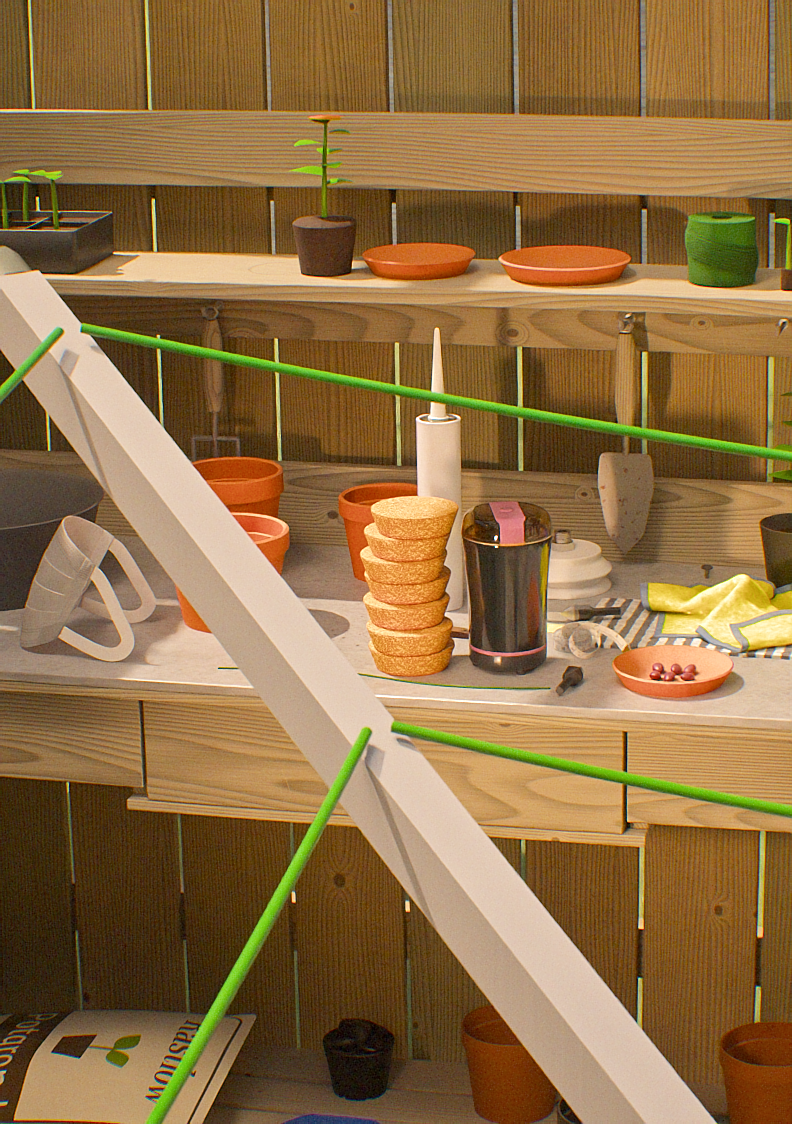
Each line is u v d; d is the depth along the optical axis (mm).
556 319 3469
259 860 3830
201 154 3522
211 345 3535
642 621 3279
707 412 3518
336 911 3823
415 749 864
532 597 3097
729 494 3472
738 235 3259
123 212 3634
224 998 733
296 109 3543
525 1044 801
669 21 3401
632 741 3046
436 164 3454
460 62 3477
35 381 1019
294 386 3640
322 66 3520
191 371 3669
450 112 3497
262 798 3169
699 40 3398
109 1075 3549
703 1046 3746
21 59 3612
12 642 3267
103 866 3891
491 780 3097
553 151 3414
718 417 3517
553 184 3425
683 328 3433
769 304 3210
